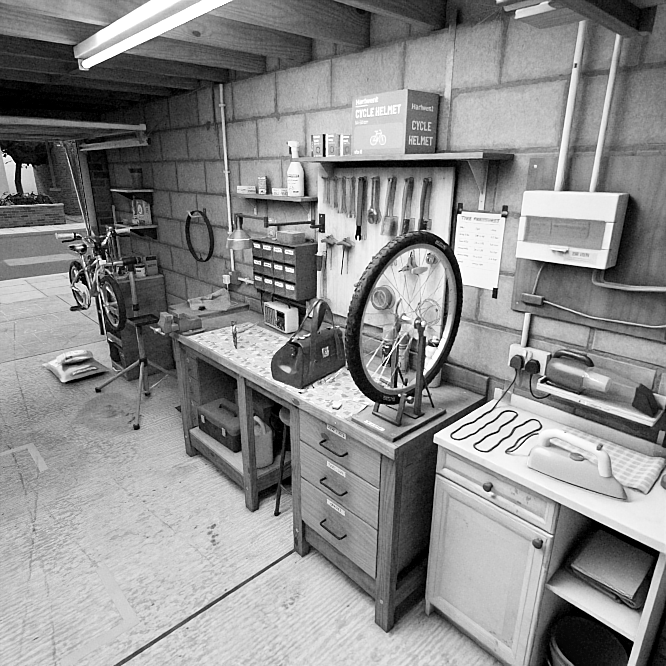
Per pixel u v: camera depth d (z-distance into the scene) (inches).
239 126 116.31
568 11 45.60
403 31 78.72
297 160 90.41
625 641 71.79
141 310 166.87
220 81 116.53
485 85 69.41
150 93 135.27
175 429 138.42
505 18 65.35
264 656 73.88
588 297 64.82
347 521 78.64
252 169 116.23
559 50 61.33
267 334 110.13
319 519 84.87
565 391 66.34
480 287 77.06
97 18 69.11
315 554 93.45
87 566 90.65
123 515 104.02
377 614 78.25
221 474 117.98
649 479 57.67
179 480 115.72
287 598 83.87
